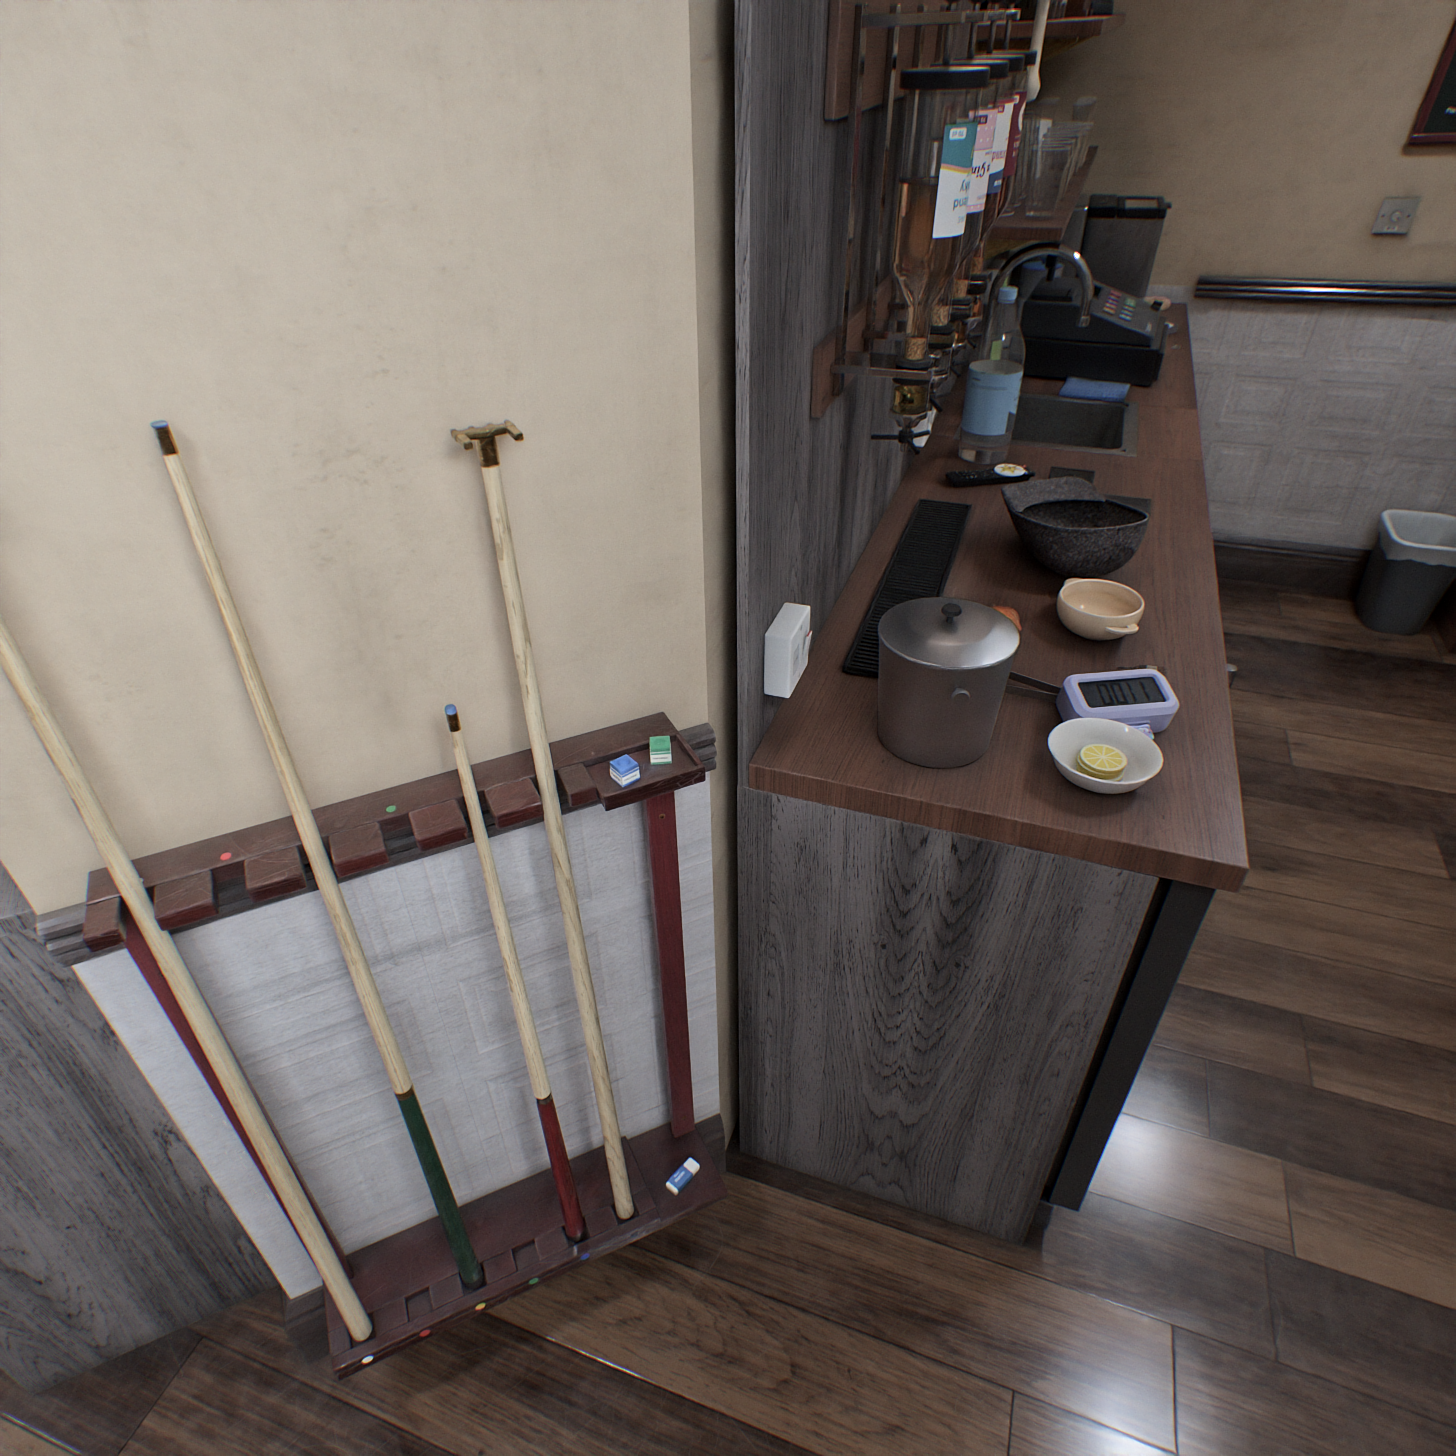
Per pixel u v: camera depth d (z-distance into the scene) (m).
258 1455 1.383
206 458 0.745
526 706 0.931
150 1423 1.419
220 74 0.627
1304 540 3.309
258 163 0.659
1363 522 3.214
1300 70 2.635
